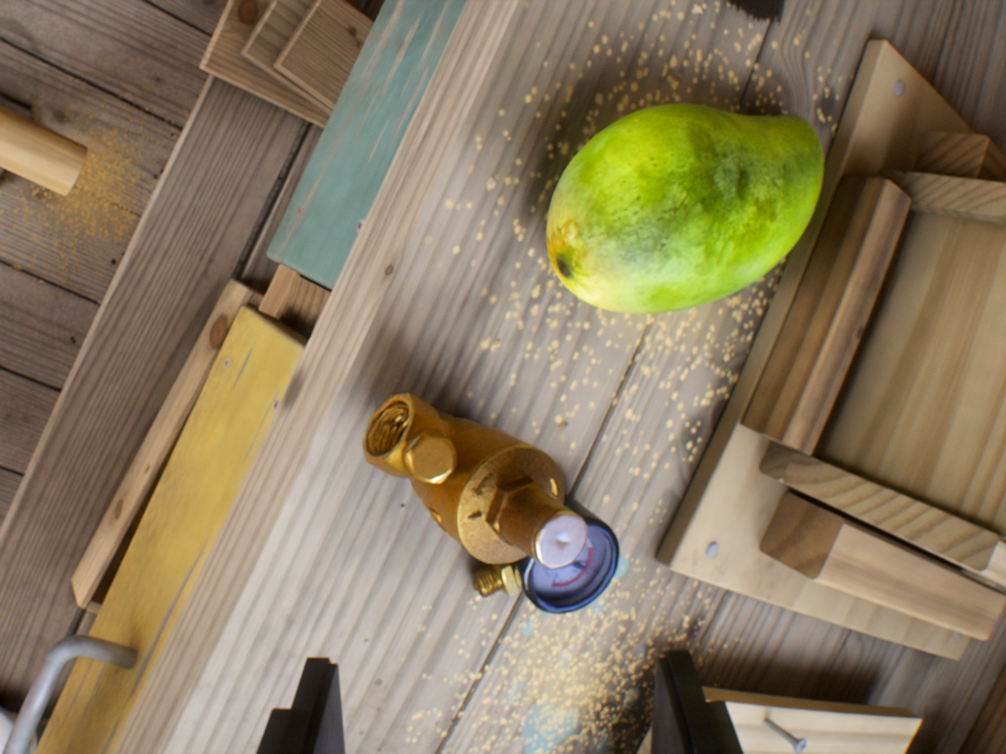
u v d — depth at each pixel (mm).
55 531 1031
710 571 407
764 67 394
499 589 364
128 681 420
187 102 1196
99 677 452
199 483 445
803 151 355
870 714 443
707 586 425
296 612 351
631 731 423
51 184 531
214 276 1055
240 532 361
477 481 293
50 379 1183
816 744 425
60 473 1024
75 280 1178
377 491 355
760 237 329
